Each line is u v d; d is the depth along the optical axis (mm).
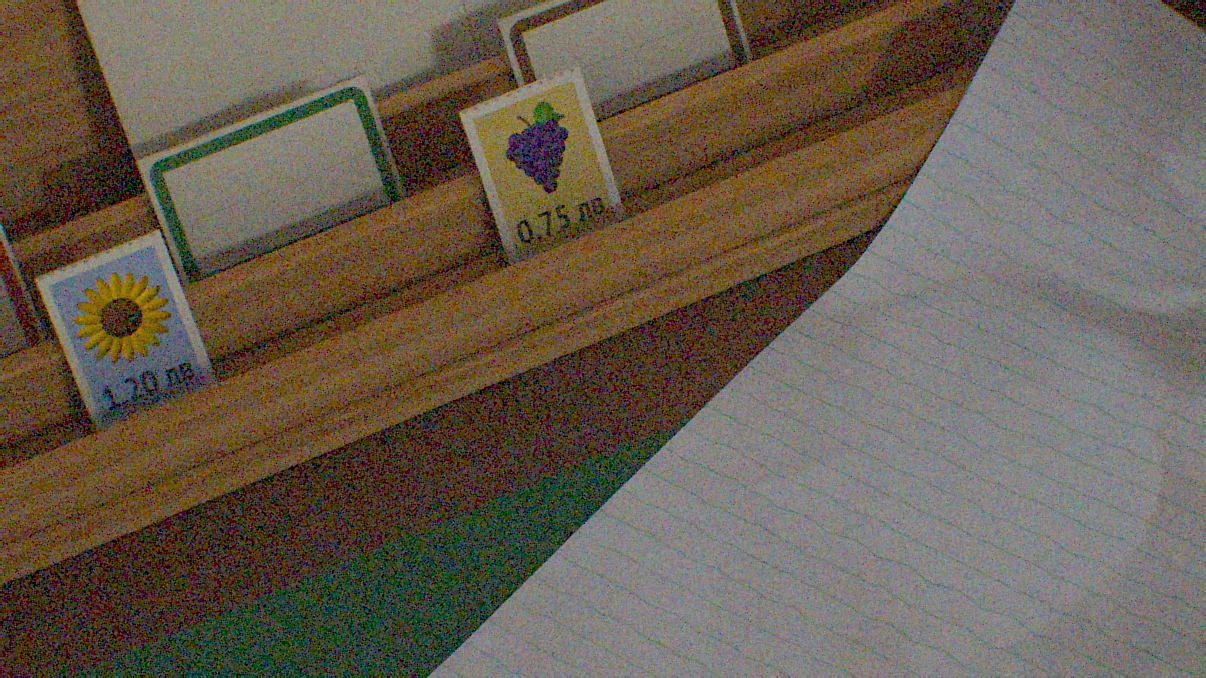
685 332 642
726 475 610
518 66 667
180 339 635
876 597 582
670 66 676
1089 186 640
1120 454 597
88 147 680
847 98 667
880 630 576
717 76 657
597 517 608
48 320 663
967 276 638
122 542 627
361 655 594
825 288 644
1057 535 585
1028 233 642
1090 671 561
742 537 598
